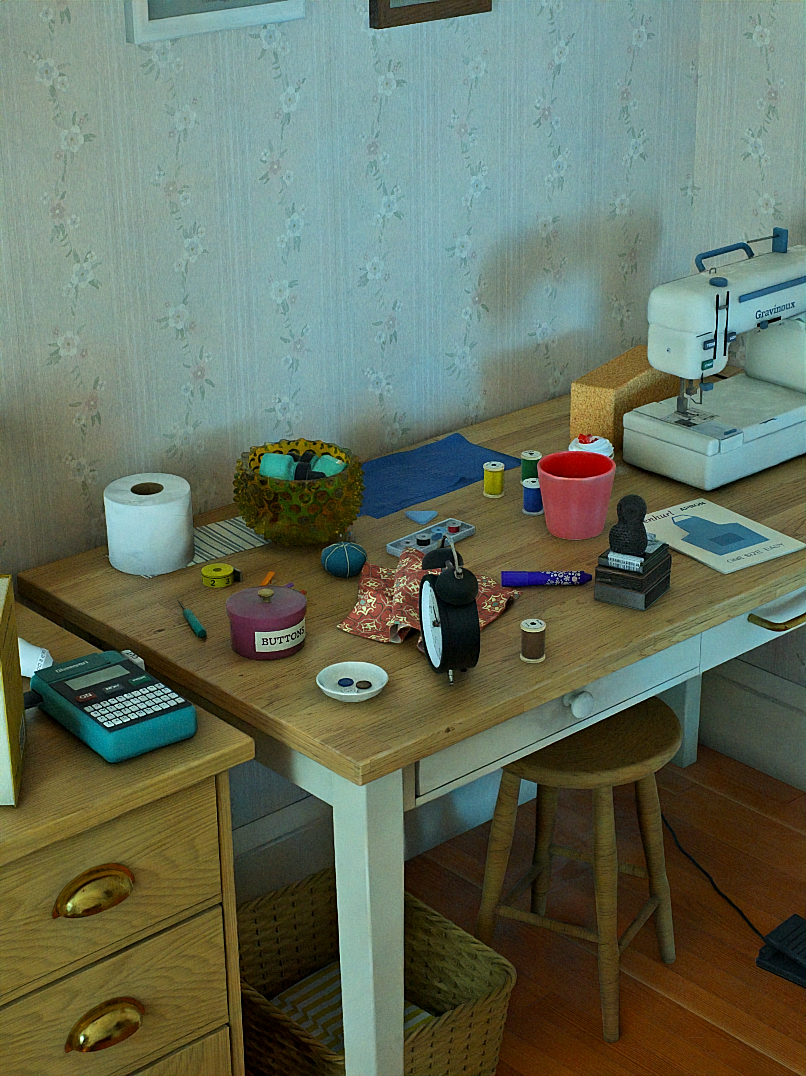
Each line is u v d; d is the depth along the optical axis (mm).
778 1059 2932
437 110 3026
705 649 2699
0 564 2735
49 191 2621
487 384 3263
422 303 3117
